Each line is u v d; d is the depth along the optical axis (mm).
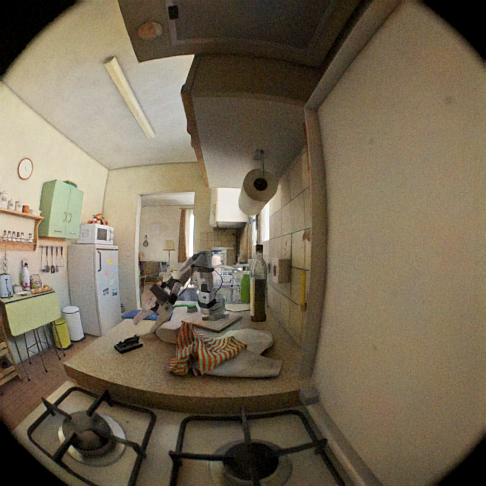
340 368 203
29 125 595
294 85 297
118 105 1195
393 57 80
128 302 2605
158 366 339
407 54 60
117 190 2607
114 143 1852
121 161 2390
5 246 629
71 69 461
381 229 164
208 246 2789
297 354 425
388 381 118
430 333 90
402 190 132
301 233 517
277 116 358
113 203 2596
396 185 139
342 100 203
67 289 1679
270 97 296
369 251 183
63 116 948
